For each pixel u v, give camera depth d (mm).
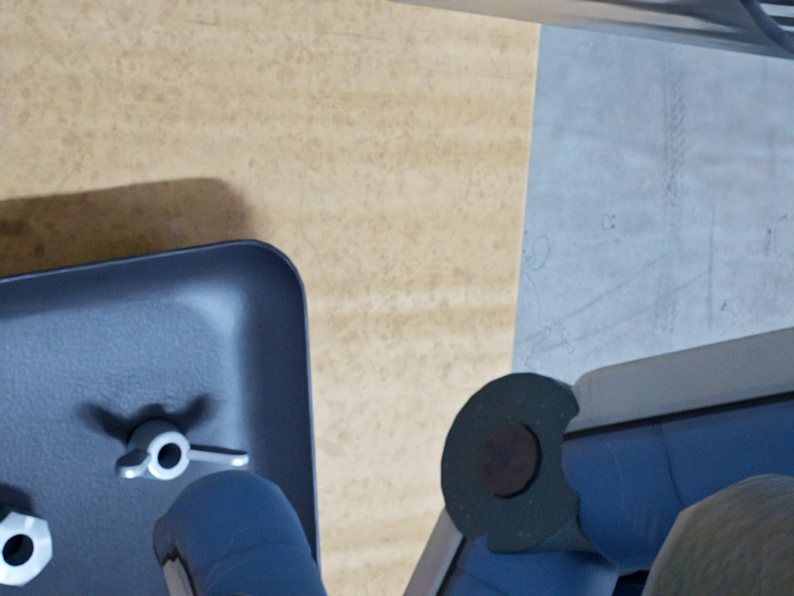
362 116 401
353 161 401
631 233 1779
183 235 372
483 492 112
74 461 359
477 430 115
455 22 416
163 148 364
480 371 442
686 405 102
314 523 384
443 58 415
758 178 1913
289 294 372
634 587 123
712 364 102
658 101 1774
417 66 410
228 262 367
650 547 105
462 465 115
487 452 113
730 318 1920
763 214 1930
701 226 1857
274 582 144
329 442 410
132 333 363
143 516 373
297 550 149
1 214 341
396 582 433
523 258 1674
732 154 1873
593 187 1727
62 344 352
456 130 422
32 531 345
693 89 1810
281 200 388
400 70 406
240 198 380
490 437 113
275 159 385
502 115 432
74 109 348
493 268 439
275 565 145
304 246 395
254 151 381
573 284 1730
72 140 349
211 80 370
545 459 109
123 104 356
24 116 341
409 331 422
